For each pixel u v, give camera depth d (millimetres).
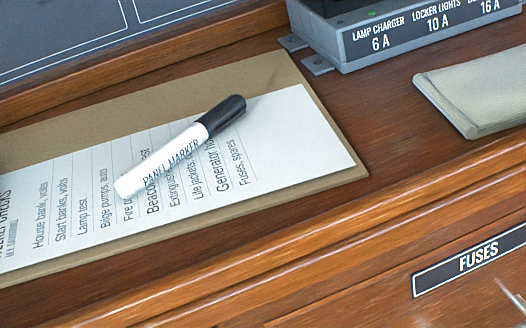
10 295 431
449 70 520
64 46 637
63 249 450
